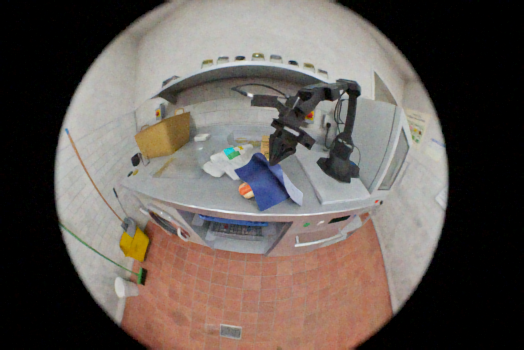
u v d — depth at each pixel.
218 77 0.434
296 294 0.468
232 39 0.190
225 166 0.364
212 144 0.609
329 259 0.704
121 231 0.342
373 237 0.611
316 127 0.658
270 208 0.267
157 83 0.340
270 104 0.162
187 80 0.329
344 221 0.379
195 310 0.242
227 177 0.361
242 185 0.285
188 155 0.501
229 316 0.274
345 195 0.275
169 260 0.647
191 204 0.264
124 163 0.520
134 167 0.420
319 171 0.385
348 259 0.589
